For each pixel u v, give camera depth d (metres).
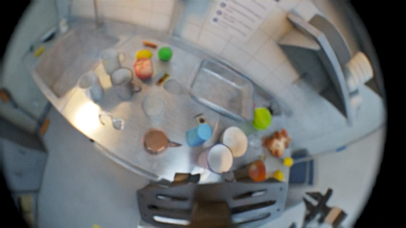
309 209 0.158
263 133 0.537
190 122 0.434
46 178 0.491
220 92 0.543
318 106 0.490
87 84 0.314
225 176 0.157
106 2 0.361
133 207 0.845
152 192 0.090
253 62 0.522
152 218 0.083
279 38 0.348
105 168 0.912
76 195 0.640
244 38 0.433
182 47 0.572
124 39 0.509
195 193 0.084
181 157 0.374
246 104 0.532
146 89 0.431
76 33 0.467
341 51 0.089
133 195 0.902
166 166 0.347
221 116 0.490
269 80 0.565
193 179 0.145
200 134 0.319
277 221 0.319
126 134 0.346
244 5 0.298
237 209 0.086
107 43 0.553
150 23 0.499
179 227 0.077
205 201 0.081
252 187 0.077
